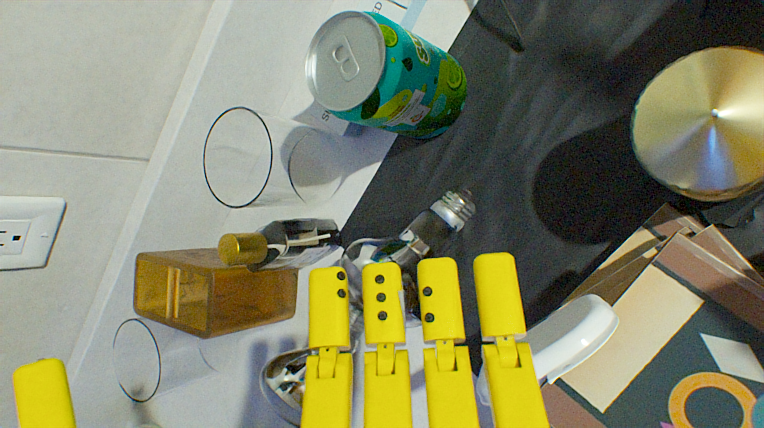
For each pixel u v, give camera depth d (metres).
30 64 0.347
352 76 0.312
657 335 0.239
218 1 0.398
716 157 0.227
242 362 0.538
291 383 0.405
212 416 0.567
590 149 0.340
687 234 0.273
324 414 0.164
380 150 0.435
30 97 0.360
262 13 0.416
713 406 0.229
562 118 0.350
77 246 0.467
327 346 0.180
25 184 0.397
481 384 0.249
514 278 0.179
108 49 0.376
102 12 0.357
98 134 0.413
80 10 0.347
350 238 0.454
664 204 0.303
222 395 0.557
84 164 0.421
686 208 0.310
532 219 0.363
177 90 0.436
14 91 0.351
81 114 0.393
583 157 0.343
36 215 0.411
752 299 0.226
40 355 0.521
